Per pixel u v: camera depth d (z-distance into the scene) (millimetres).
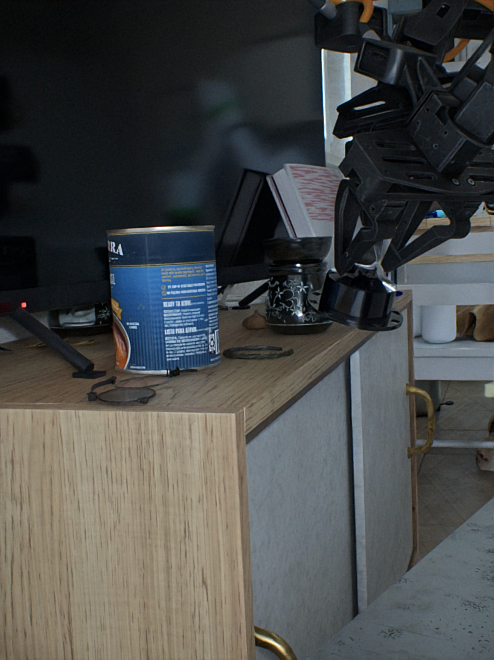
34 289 686
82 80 734
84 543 525
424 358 1861
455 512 2107
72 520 526
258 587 615
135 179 803
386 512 1147
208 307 656
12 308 665
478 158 625
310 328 841
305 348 747
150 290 634
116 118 776
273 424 660
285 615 689
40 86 688
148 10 818
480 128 558
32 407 531
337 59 3055
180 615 511
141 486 508
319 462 822
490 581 617
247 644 502
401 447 1320
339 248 633
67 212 719
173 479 501
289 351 706
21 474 533
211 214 926
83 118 736
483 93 545
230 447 487
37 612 542
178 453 498
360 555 979
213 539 498
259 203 1025
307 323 837
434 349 1847
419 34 689
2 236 653
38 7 685
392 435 1217
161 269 632
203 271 649
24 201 674
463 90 560
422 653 517
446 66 4037
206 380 602
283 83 1077
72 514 525
